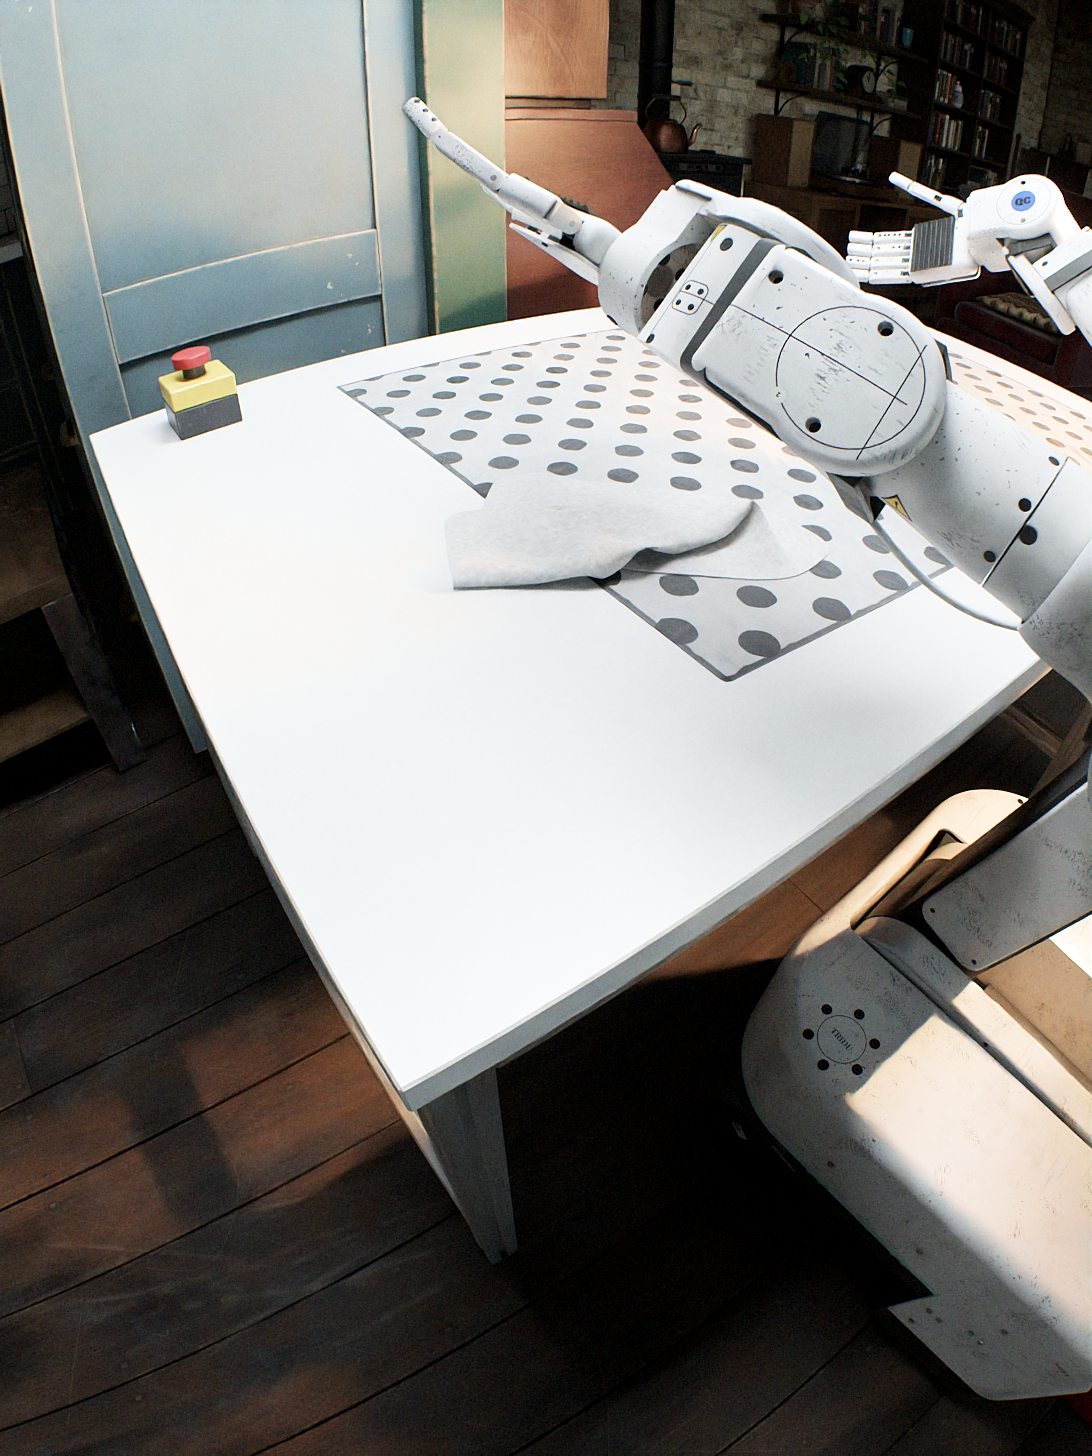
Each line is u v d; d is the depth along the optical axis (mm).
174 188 744
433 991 309
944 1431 630
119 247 753
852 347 284
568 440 664
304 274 917
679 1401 702
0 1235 786
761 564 519
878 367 281
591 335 899
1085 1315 444
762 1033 725
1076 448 747
